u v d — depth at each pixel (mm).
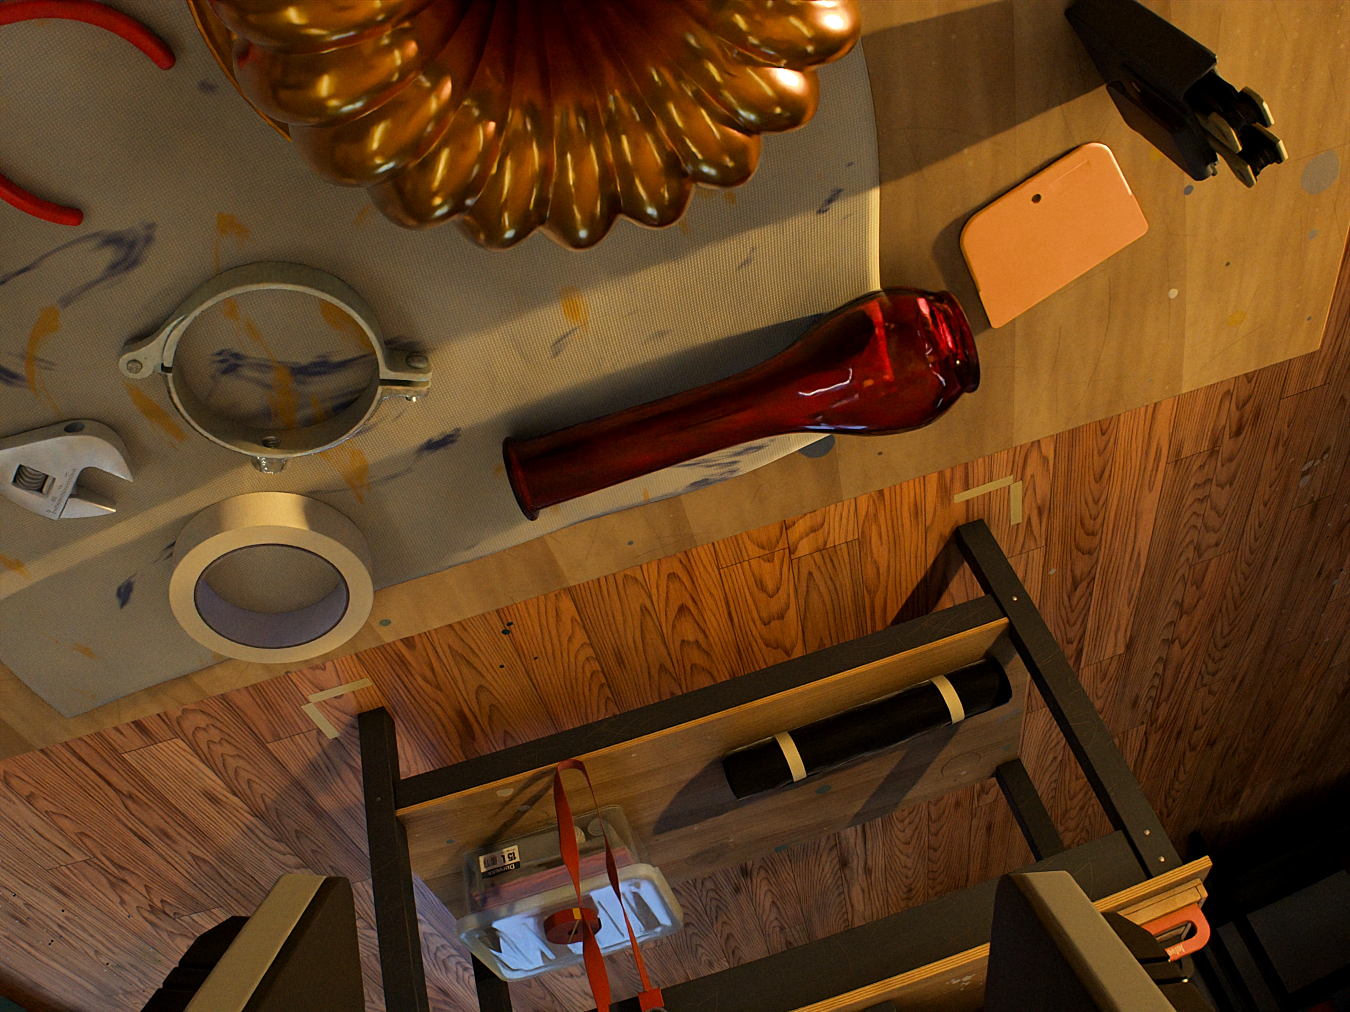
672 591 2004
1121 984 90
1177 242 572
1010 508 2092
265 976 90
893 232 523
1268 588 2603
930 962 1551
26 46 354
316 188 431
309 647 581
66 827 2046
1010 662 2027
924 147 493
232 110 397
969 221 527
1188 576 2450
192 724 1924
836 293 538
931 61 462
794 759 1927
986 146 500
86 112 379
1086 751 1725
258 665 618
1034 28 461
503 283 487
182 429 493
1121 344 617
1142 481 2148
